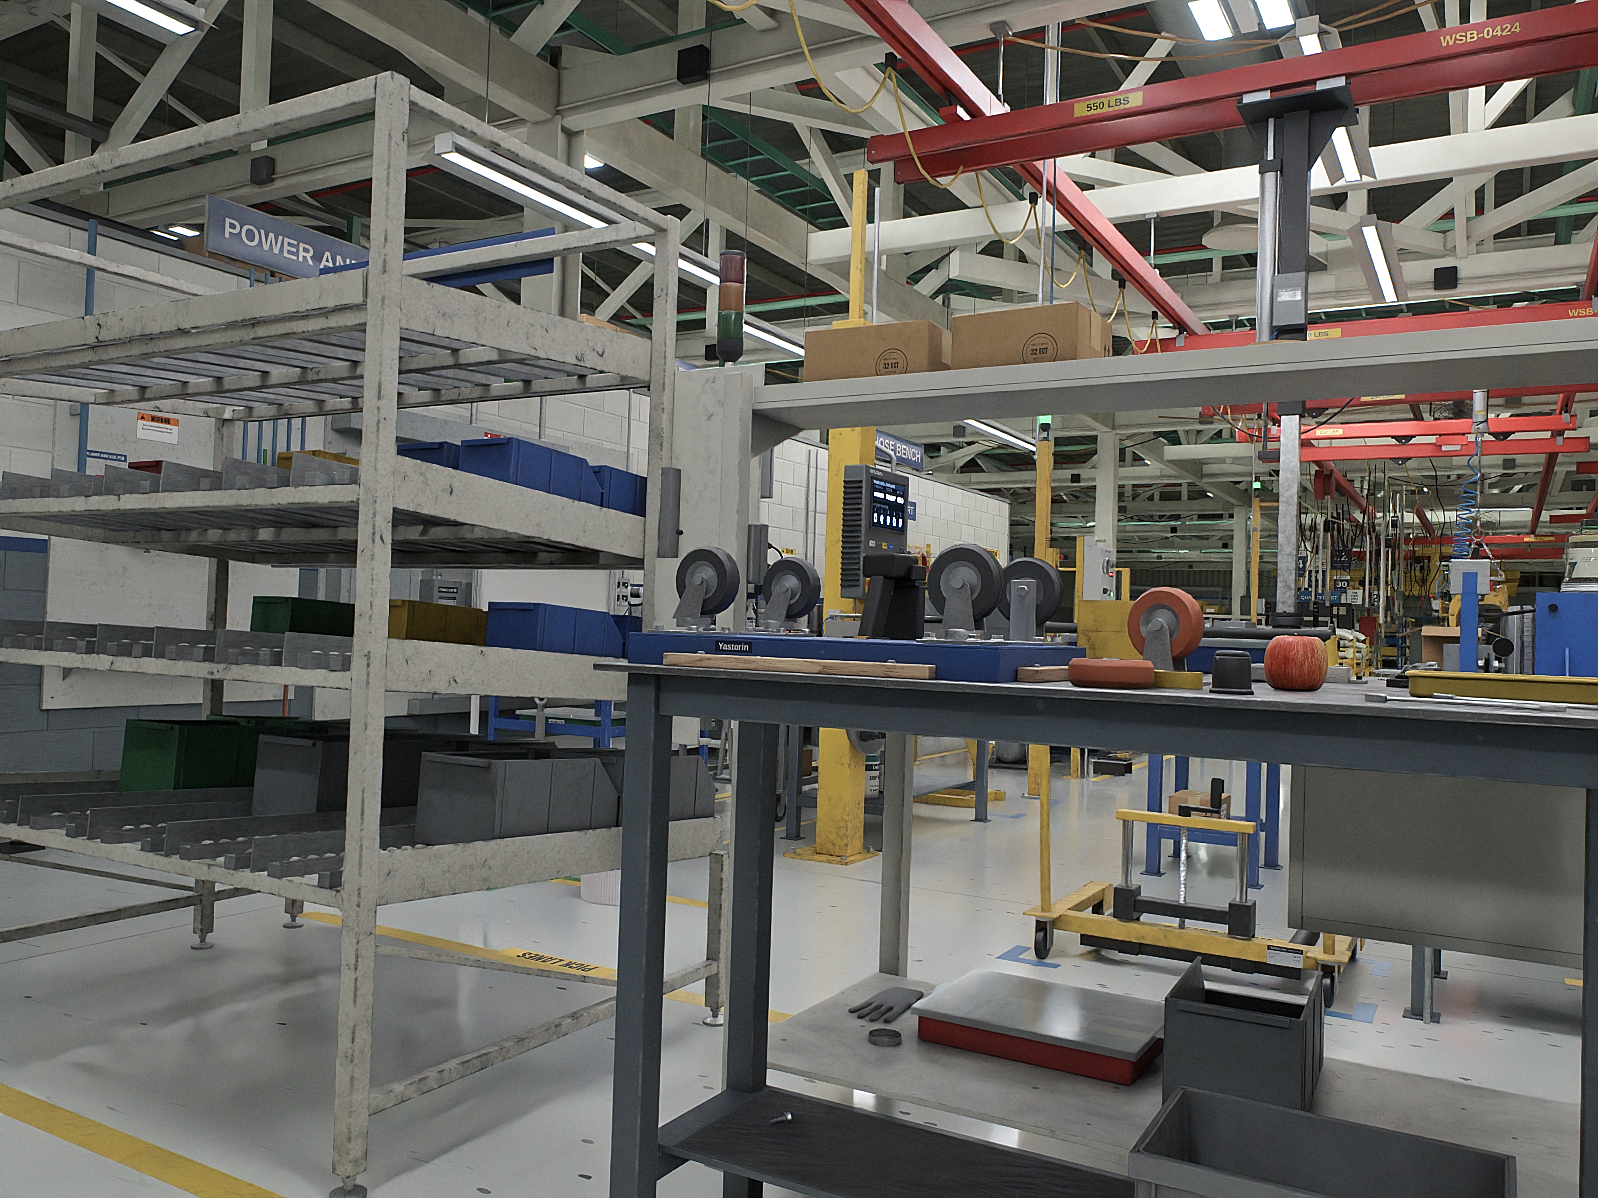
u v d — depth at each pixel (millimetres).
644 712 1740
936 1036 2240
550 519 2435
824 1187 1652
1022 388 1947
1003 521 15284
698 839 2904
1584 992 1425
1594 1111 1411
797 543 10836
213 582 3454
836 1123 1866
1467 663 3168
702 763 2942
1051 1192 1659
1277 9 8094
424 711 6956
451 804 2393
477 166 5950
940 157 6831
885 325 2114
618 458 8598
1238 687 1365
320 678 2075
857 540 4880
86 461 5276
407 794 2800
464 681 2240
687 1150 1756
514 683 2354
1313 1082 2036
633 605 6720
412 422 6780
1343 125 5856
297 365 2700
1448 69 5575
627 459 8619
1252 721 1339
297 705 6362
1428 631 3478
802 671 1578
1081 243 8675
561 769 2497
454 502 2212
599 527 2567
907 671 1504
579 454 8235
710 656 1651
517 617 2469
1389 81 5696
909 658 1531
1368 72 5470
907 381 2049
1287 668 1510
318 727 3182
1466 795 1657
